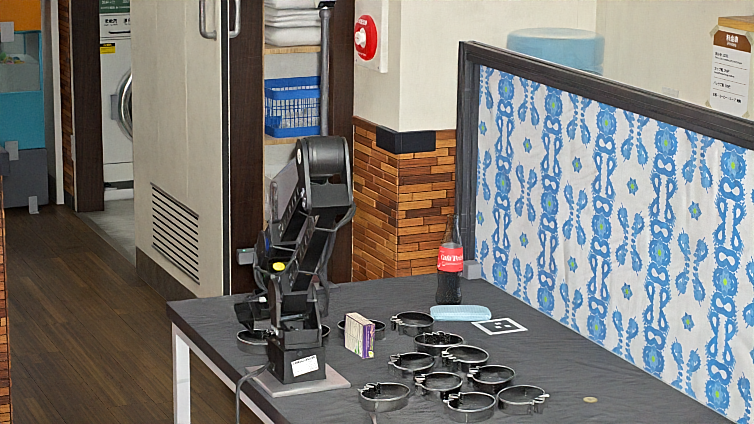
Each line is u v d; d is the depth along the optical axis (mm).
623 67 4392
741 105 3933
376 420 2962
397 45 4277
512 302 3695
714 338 3013
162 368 5463
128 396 5196
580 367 3264
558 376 3209
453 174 4406
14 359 5528
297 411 3001
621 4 4373
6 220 7403
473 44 3753
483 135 3816
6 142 7438
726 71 3975
